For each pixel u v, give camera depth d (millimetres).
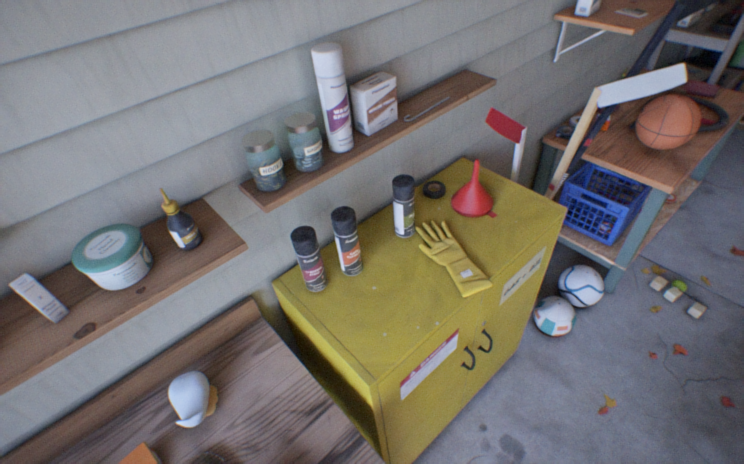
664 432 1680
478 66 1350
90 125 690
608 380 1850
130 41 668
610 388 1824
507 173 1924
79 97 654
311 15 855
